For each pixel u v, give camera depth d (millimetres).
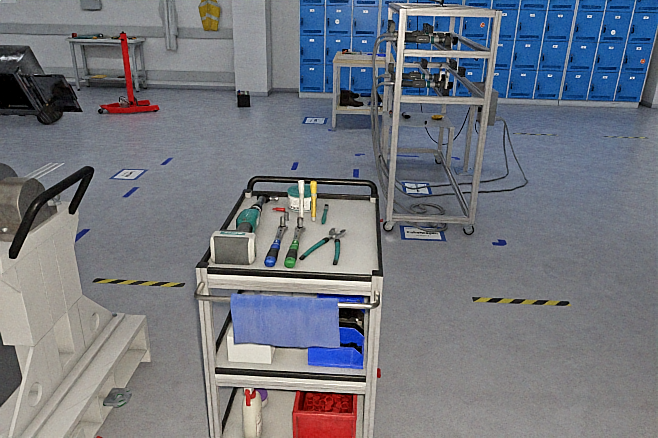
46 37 8864
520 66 8106
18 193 1620
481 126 3452
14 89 7102
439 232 3823
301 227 1715
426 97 3403
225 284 1467
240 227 1604
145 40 8782
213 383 1593
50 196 1546
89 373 1955
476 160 3540
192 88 9033
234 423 1835
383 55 6558
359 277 1425
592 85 8140
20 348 1771
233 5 8066
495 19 3202
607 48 7928
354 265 1514
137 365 2237
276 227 1746
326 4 7940
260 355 1619
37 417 1729
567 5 7751
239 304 1377
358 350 1661
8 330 1690
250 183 2049
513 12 7821
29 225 1521
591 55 7980
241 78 8475
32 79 6470
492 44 3257
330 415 1676
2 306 1656
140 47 8745
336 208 1909
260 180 2059
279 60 8770
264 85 8494
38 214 1719
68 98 6709
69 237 1892
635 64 7989
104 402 1937
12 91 7081
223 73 8888
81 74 9043
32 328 1696
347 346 1671
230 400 1911
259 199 1884
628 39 7863
